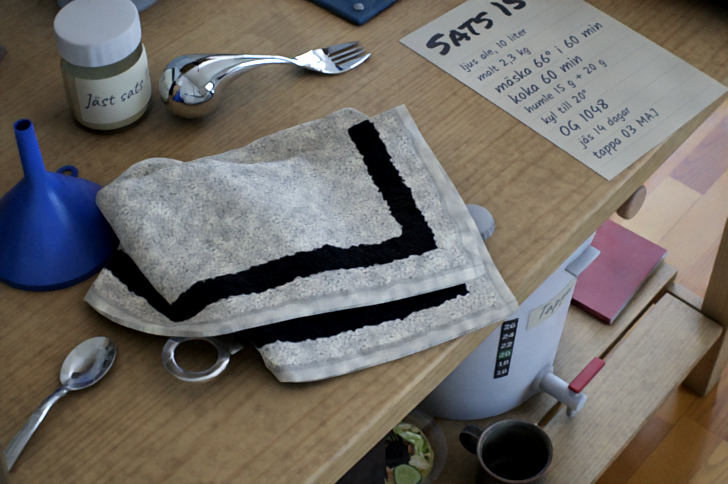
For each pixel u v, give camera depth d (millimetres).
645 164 876
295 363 738
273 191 801
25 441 707
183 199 785
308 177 823
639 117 902
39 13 998
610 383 1504
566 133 891
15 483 697
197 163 797
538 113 905
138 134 896
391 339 761
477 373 1387
